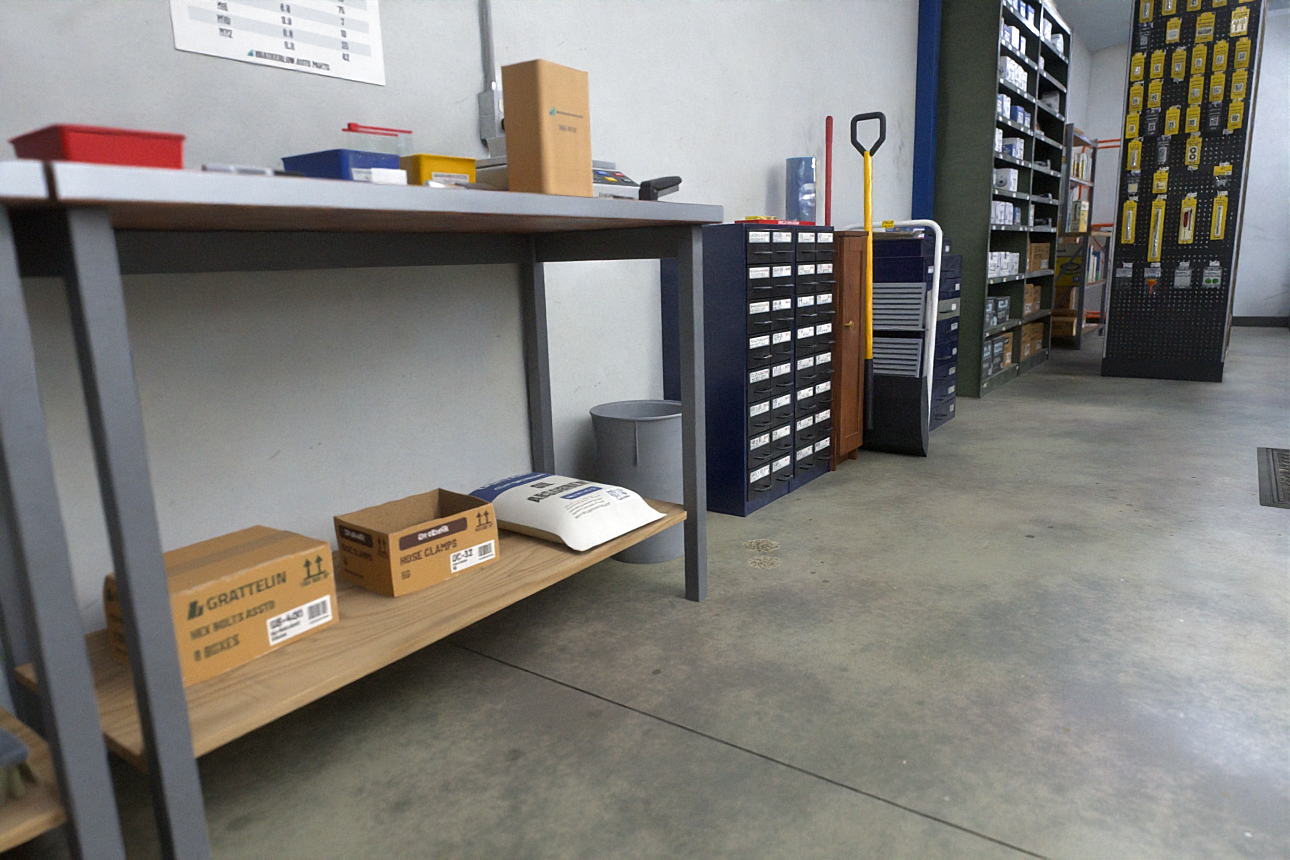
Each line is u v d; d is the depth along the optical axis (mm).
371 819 1208
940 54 4289
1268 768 1262
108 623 1238
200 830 1009
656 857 1114
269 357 1568
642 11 2379
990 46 4146
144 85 1350
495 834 1168
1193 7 4400
